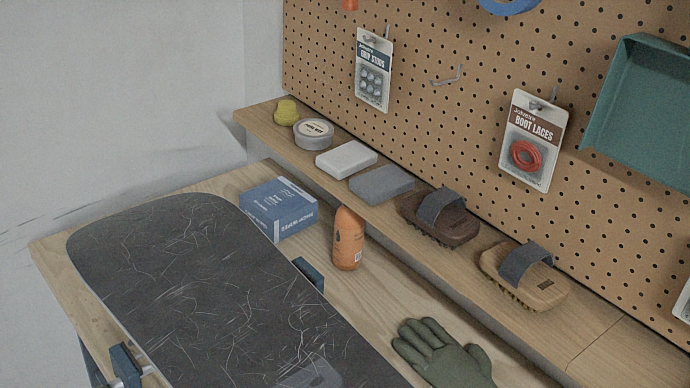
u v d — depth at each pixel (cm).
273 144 118.8
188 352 83.6
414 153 107.2
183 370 81.1
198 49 137.2
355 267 119.8
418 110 102.8
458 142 98.2
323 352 85.1
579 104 79.3
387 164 110.5
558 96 81.3
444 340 104.6
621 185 78.5
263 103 131.0
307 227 130.5
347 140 120.7
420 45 97.5
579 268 88.0
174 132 143.9
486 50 87.9
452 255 94.5
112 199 141.8
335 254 118.6
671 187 69.8
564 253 89.2
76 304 108.5
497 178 94.3
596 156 79.9
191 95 141.9
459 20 89.9
